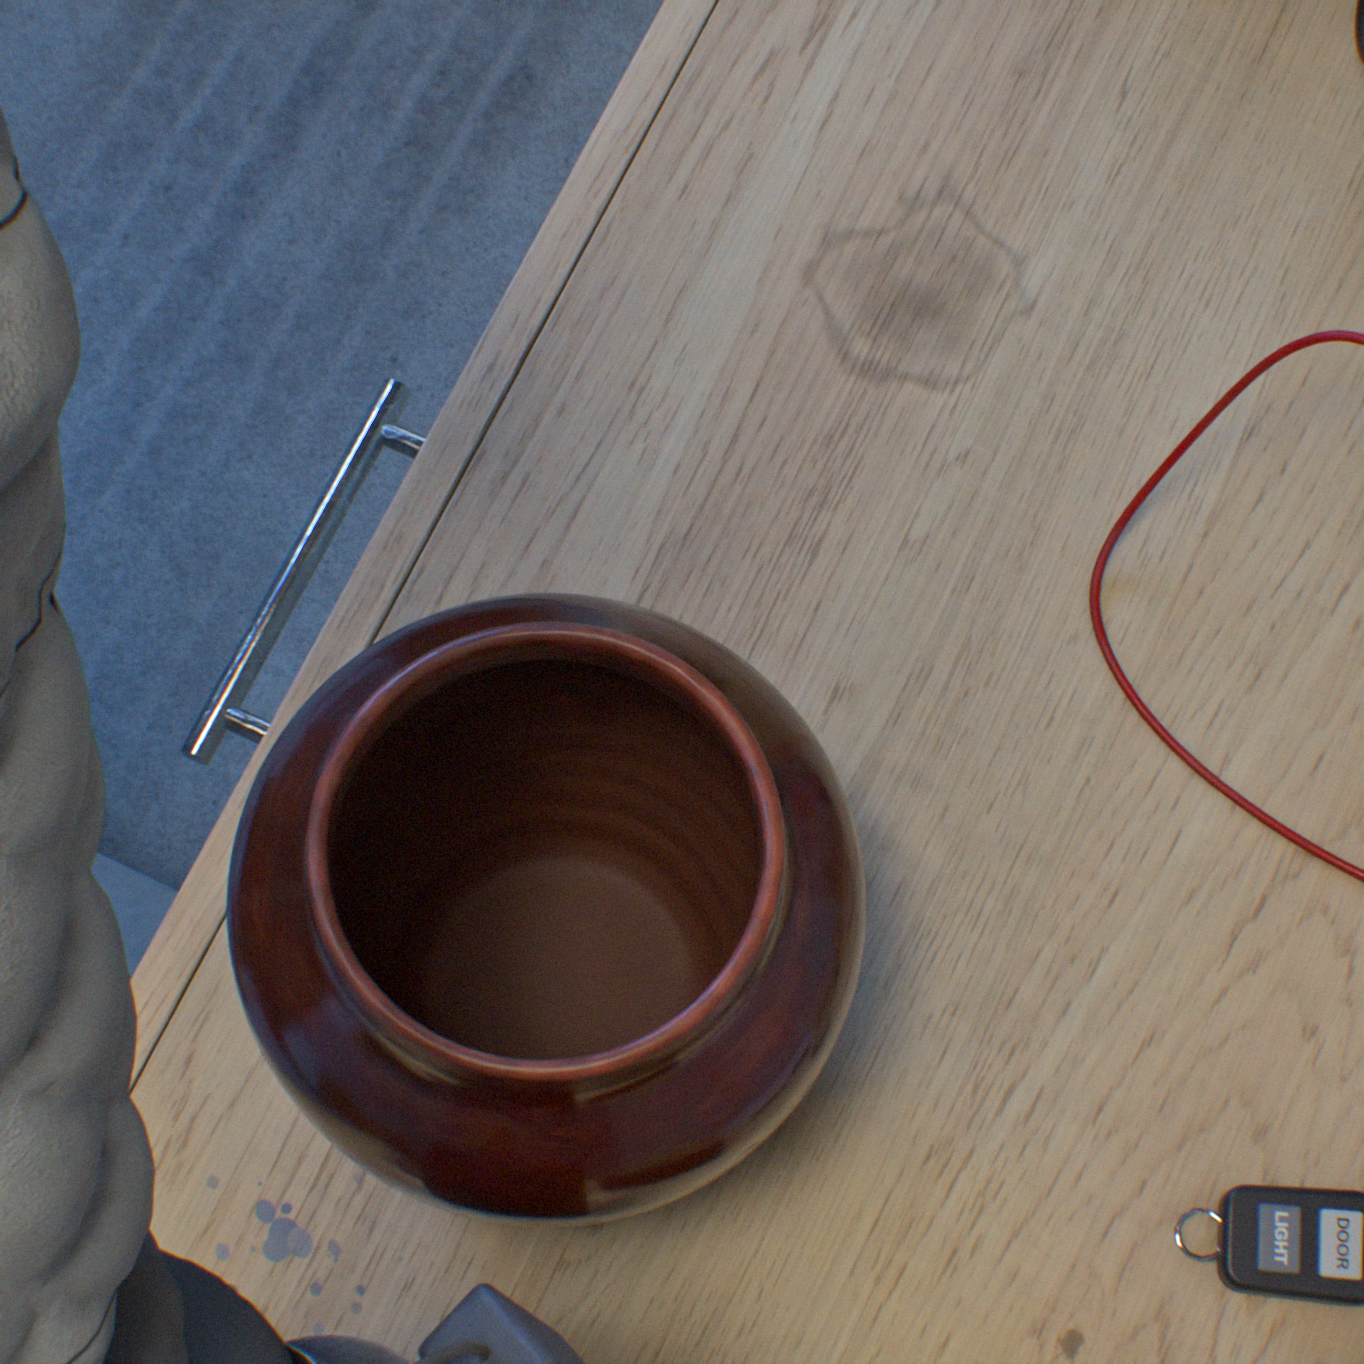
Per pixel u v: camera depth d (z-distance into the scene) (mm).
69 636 345
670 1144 717
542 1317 866
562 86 2018
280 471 1918
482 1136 709
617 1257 873
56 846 359
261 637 1007
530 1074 680
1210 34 1017
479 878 898
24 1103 384
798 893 725
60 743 343
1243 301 984
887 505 955
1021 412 968
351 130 2002
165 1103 884
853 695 933
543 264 982
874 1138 887
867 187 993
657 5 2042
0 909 348
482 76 2019
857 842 760
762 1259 874
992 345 975
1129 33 1016
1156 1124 891
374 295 1962
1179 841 921
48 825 350
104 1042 392
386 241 1975
